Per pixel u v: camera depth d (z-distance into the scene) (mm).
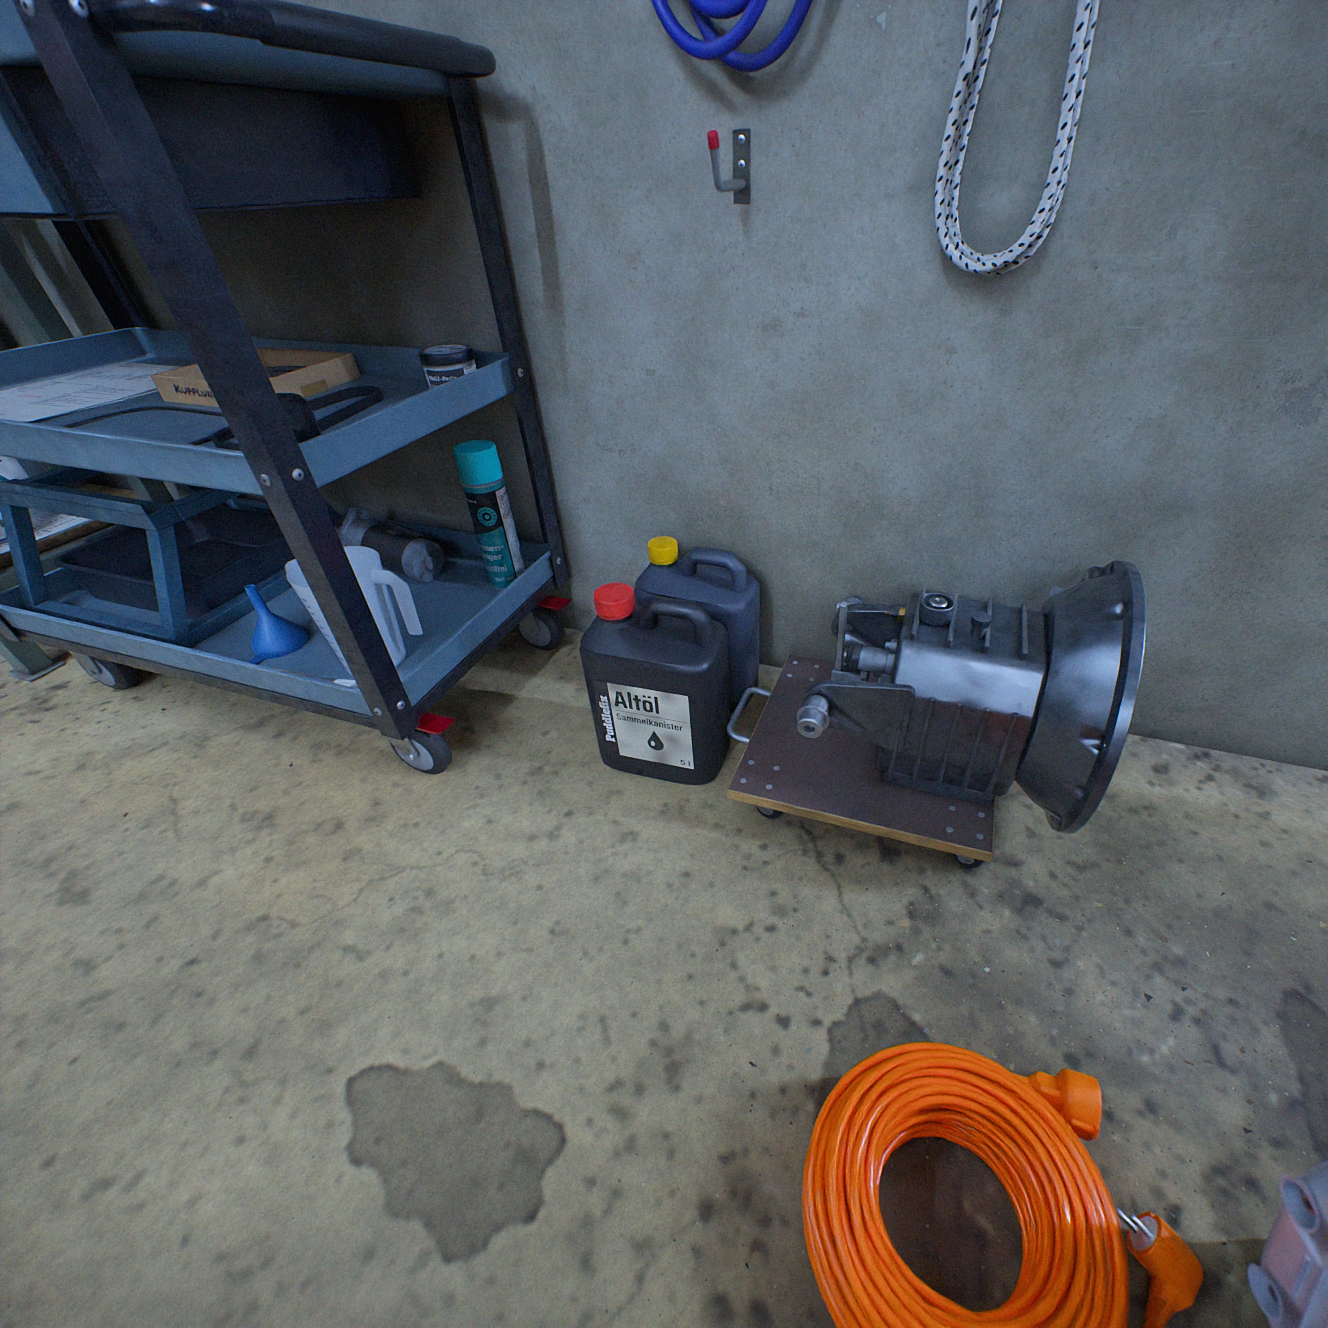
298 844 918
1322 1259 396
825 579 1063
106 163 507
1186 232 675
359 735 1090
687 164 777
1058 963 761
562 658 1244
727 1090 666
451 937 803
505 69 780
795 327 848
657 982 755
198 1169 626
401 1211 596
